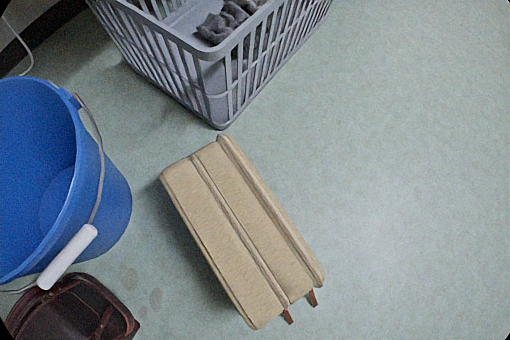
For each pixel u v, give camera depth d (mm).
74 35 578
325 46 613
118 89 536
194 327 404
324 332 415
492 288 452
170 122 519
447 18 699
